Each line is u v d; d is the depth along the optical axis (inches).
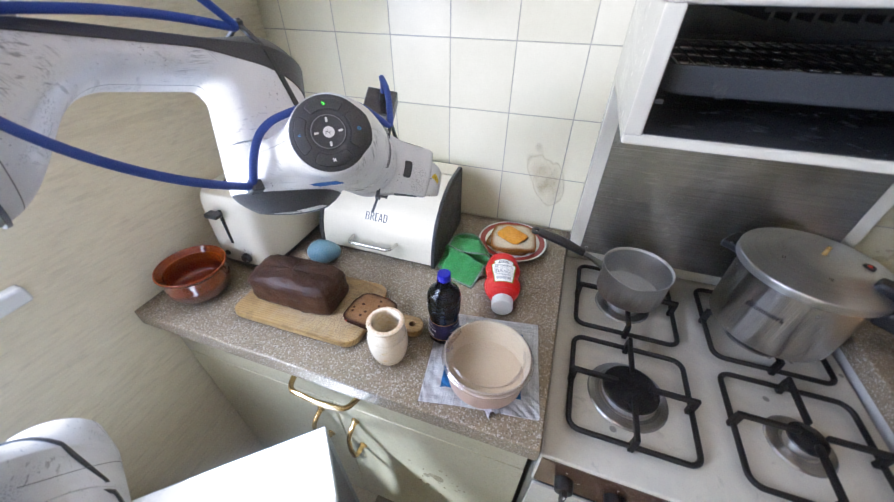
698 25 24.44
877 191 26.17
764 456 22.78
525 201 38.36
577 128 32.18
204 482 26.71
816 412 25.03
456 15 29.98
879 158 15.39
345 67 35.99
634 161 30.49
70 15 22.64
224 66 12.96
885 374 25.06
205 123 32.57
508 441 21.69
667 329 30.80
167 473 36.51
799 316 23.99
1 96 8.49
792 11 14.86
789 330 24.81
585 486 23.41
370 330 23.27
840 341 24.54
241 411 42.92
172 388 35.02
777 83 15.84
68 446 14.33
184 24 29.13
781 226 29.74
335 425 34.84
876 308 21.85
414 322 28.12
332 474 27.13
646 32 17.75
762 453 22.92
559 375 27.35
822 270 23.61
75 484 13.59
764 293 25.13
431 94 34.74
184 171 31.66
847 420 24.58
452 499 36.57
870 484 21.54
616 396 24.95
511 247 34.60
